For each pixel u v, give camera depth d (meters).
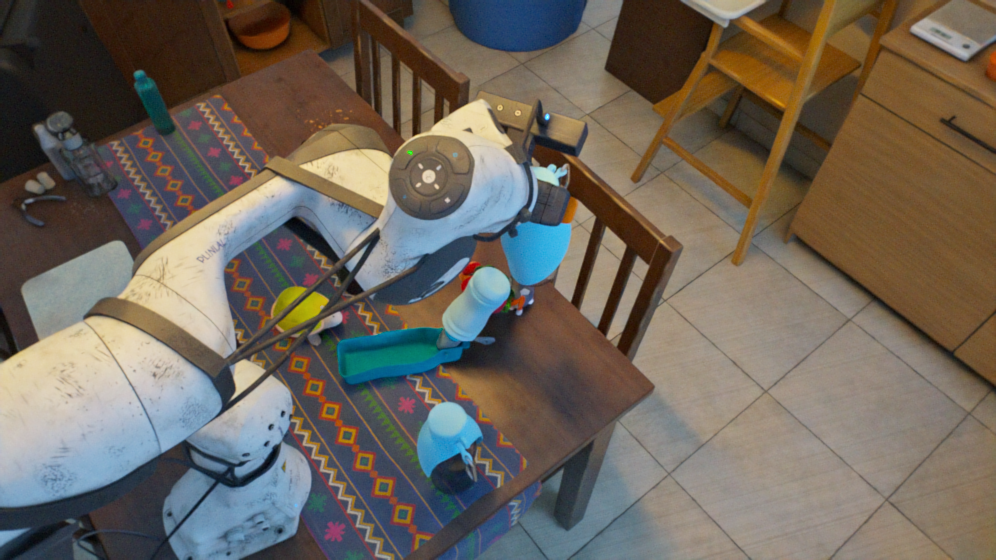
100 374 0.448
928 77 1.641
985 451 1.888
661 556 1.738
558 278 2.246
